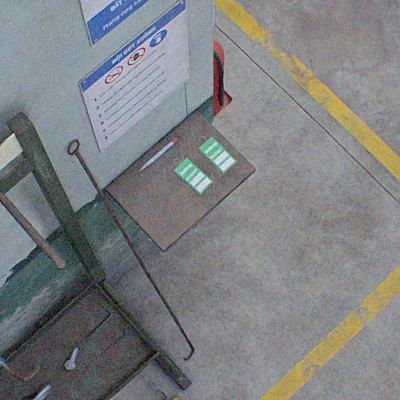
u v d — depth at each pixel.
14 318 2.865
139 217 2.550
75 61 1.870
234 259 3.487
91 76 1.971
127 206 2.559
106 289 3.007
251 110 3.668
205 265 3.482
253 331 3.404
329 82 3.702
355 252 3.490
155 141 2.597
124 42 1.971
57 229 2.548
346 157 3.605
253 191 3.567
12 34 1.608
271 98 3.683
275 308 3.429
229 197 3.561
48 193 2.098
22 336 3.081
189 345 3.330
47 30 1.690
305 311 3.425
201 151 2.605
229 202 3.555
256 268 3.476
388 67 3.721
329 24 3.781
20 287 2.684
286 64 3.727
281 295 3.444
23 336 3.089
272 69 3.721
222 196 2.565
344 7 3.805
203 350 3.385
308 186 3.571
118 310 2.948
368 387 3.335
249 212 3.542
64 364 2.912
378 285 3.450
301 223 3.527
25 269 2.599
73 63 1.870
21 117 1.778
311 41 3.758
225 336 3.400
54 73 1.842
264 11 3.802
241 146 3.623
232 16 3.795
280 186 3.572
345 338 3.391
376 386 3.336
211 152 2.603
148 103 2.332
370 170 3.588
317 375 3.352
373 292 3.442
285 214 3.538
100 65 1.963
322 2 3.813
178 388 3.344
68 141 2.151
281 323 3.412
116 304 3.056
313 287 3.452
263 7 3.808
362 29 3.774
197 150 2.606
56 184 2.092
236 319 3.419
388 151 3.611
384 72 3.714
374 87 3.694
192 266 3.481
